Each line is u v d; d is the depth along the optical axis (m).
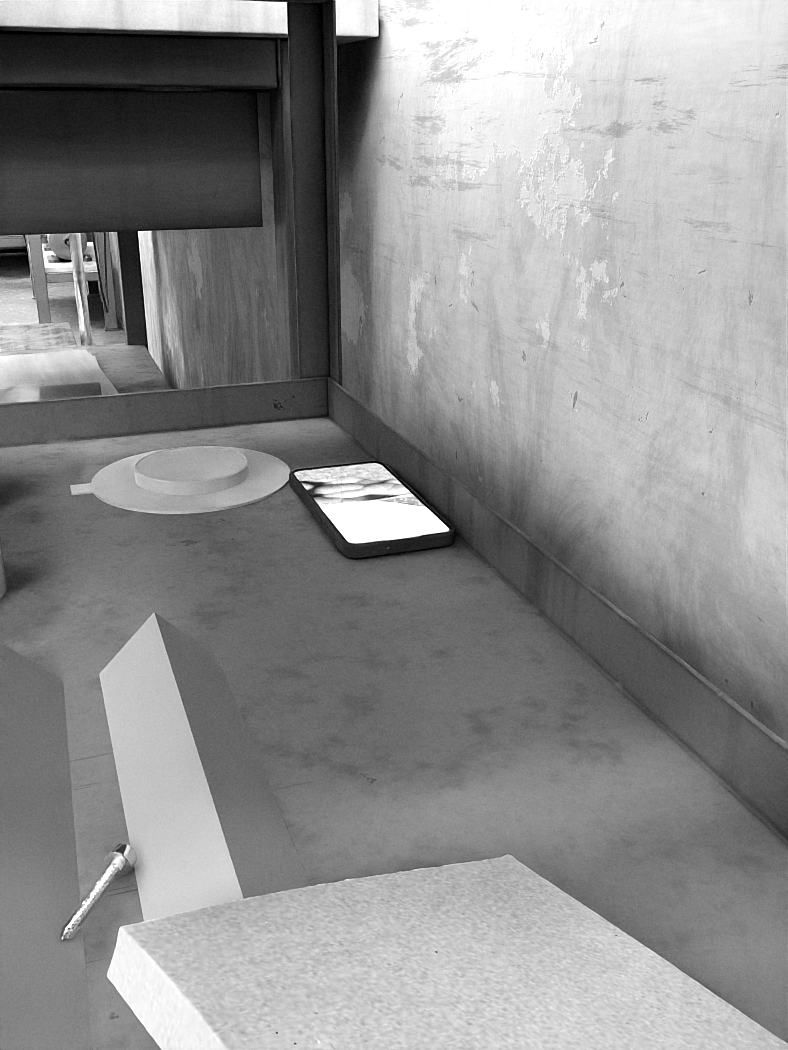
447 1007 0.251
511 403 0.733
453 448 0.847
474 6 0.709
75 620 0.536
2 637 0.519
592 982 0.275
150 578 0.585
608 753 0.426
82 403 0.820
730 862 0.365
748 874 0.359
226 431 0.853
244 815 0.361
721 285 0.497
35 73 0.828
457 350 0.813
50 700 0.453
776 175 0.452
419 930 0.285
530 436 0.711
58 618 0.538
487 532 0.599
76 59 0.835
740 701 0.524
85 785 0.405
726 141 0.480
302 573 0.591
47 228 0.916
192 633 0.523
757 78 0.456
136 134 0.913
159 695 0.428
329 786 0.405
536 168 0.655
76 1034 0.292
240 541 0.635
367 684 0.477
